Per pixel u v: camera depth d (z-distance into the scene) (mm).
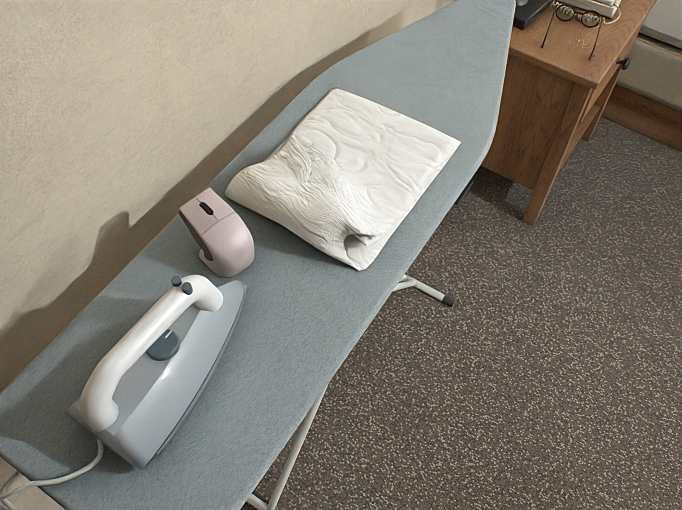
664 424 1670
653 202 2101
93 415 694
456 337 1811
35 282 922
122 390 745
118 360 693
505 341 1805
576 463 1611
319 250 954
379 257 948
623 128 2296
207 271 931
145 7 846
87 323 880
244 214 991
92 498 748
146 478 762
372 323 1834
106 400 693
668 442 1643
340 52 1367
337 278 926
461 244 1995
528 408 1693
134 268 932
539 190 1911
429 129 1090
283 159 996
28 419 801
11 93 737
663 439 1647
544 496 1564
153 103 951
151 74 918
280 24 1129
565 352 1787
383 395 1710
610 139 2264
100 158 913
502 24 1272
